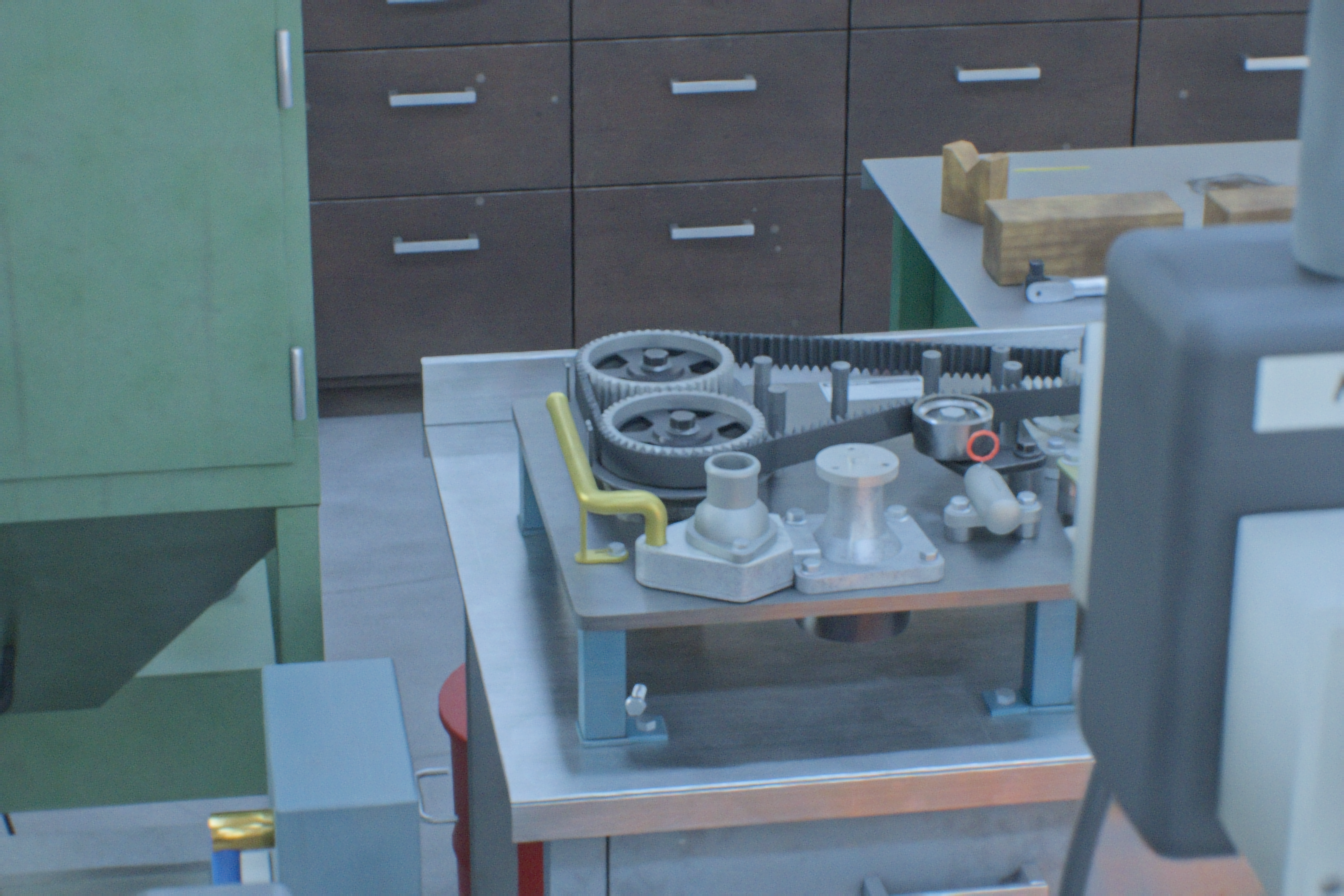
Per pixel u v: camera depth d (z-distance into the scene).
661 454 2.282
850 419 2.344
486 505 2.604
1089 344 0.696
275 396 2.508
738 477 2.188
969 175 3.283
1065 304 3.071
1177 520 0.605
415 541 4.580
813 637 2.381
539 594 2.449
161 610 2.754
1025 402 2.404
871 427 2.359
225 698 3.234
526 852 3.098
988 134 4.936
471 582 2.468
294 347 2.495
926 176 3.437
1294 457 0.601
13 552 2.582
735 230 4.897
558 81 4.793
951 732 2.242
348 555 4.536
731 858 2.232
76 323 2.459
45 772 3.234
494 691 2.299
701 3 4.781
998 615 2.416
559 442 2.300
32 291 2.443
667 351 2.503
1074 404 2.414
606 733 2.220
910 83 4.883
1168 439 0.603
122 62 2.384
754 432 2.317
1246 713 0.604
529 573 2.484
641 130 4.844
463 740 3.086
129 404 2.491
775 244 4.951
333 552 4.545
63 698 2.954
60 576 2.647
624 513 2.320
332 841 2.176
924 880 2.265
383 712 2.290
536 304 4.927
